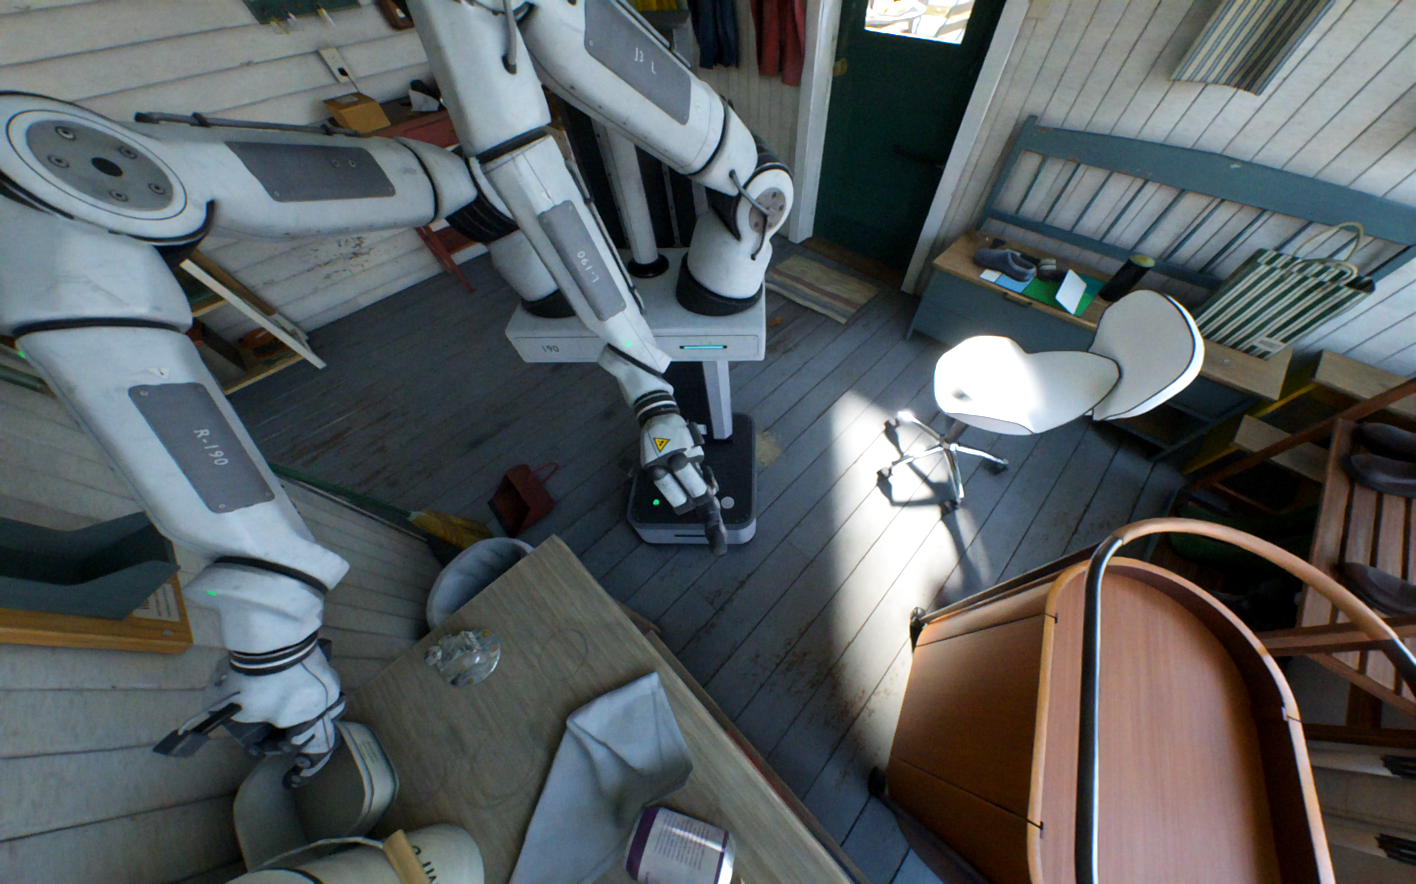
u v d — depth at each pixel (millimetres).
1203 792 577
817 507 1632
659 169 724
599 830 464
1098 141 1448
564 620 597
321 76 1869
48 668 442
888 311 2310
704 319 707
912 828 821
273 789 476
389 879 351
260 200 363
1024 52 1464
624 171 637
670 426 472
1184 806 570
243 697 375
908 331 2122
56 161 269
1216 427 1687
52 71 1444
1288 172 1225
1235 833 553
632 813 471
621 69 366
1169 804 571
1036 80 1488
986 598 934
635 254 763
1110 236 1624
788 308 2352
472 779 496
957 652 929
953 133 1867
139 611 538
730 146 487
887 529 1570
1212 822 560
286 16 1691
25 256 267
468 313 2417
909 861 1054
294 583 354
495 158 332
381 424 1950
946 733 829
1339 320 1361
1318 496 1449
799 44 1934
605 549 1560
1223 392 1391
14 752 380
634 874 405
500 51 297
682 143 456
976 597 966
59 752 404
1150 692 647
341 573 398
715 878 396
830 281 2477
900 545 1533
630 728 513
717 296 686
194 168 327
